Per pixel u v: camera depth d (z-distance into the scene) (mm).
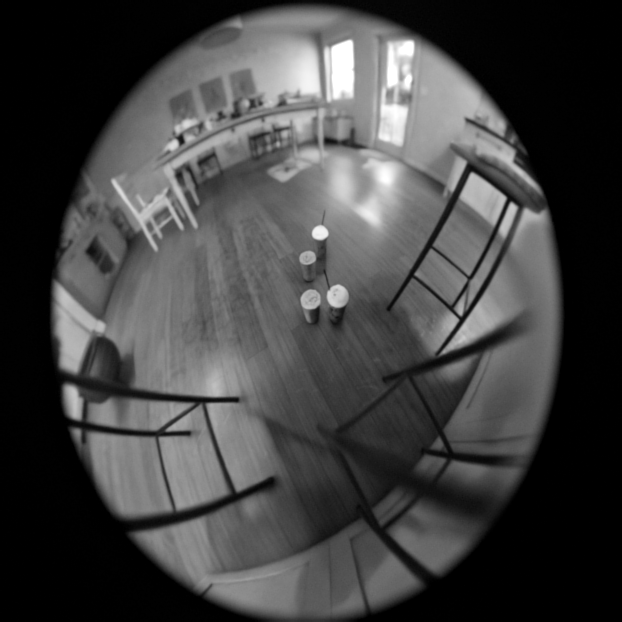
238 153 2692
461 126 894
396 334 680
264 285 894
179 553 237
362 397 578
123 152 1139
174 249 1318
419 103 1174
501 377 308
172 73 819
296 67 1774
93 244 1021
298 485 447
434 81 768
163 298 980
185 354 736
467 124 645
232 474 468
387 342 668
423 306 729
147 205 1106
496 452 158
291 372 655
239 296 878
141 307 985
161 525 92
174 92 1106
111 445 436
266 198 1477
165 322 862
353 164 1871
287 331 746
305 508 403
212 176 2685
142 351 771
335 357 667
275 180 1738
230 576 216
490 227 1001
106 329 953
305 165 1954
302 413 575
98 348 468
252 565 274
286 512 398
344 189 1417
